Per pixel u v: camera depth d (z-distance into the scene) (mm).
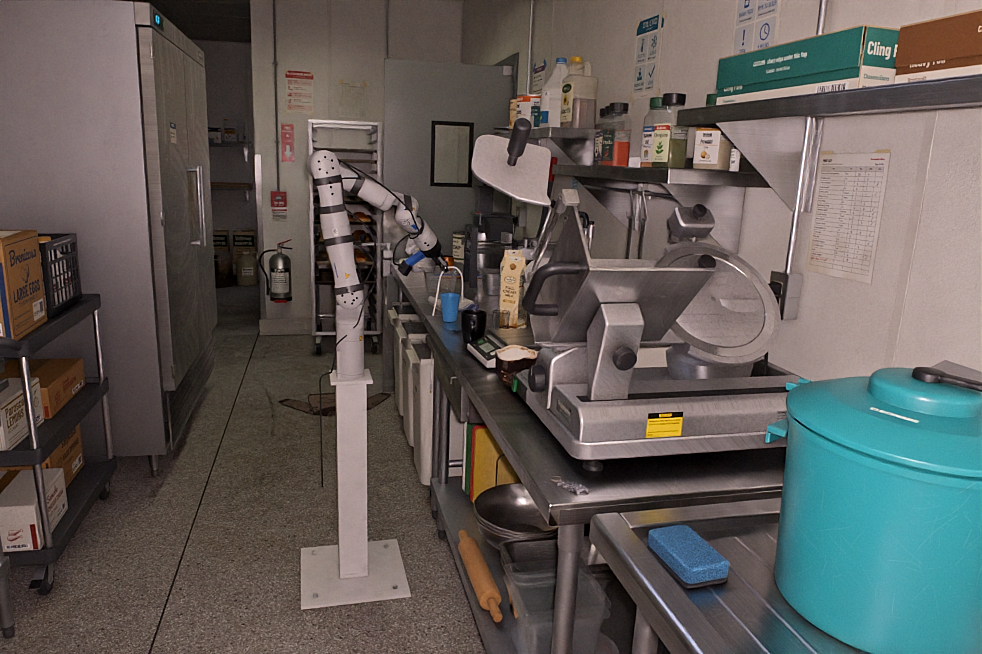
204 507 2949
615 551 1075
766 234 1828
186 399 3522
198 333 3697
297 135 5531
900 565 826
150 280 2951
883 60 1237
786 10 1723
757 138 1606
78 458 2871
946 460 777
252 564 2552
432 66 4056
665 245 2374
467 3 5441
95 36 2682
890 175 1417
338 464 2360
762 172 1630
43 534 2252
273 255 5580
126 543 2645
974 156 1226
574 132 2631
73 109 2725
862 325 1503
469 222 4333
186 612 2262
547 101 2864
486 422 1657
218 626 2202
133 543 2648
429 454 2986
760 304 1565
